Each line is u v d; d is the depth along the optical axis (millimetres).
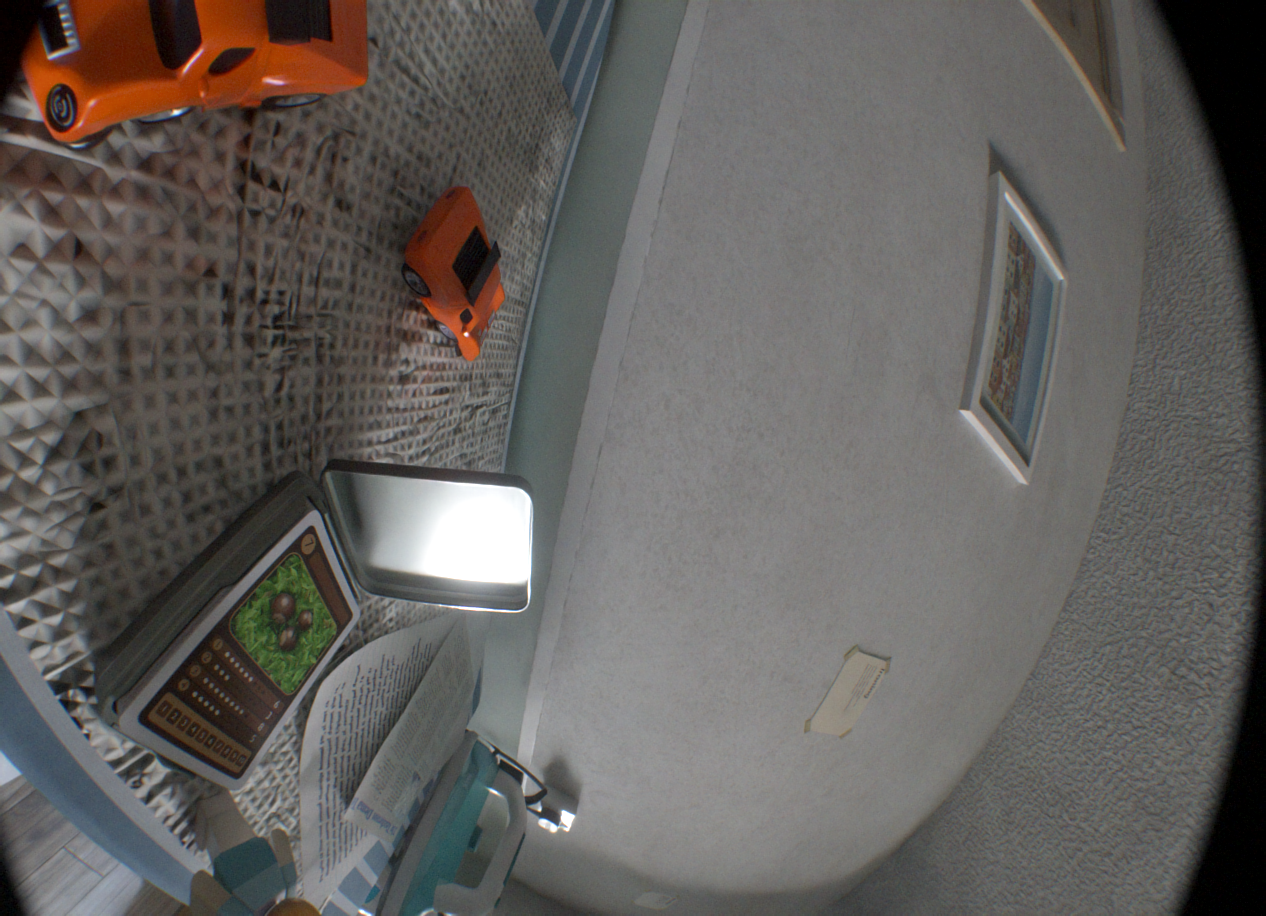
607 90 265
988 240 163
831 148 222
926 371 246
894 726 346
